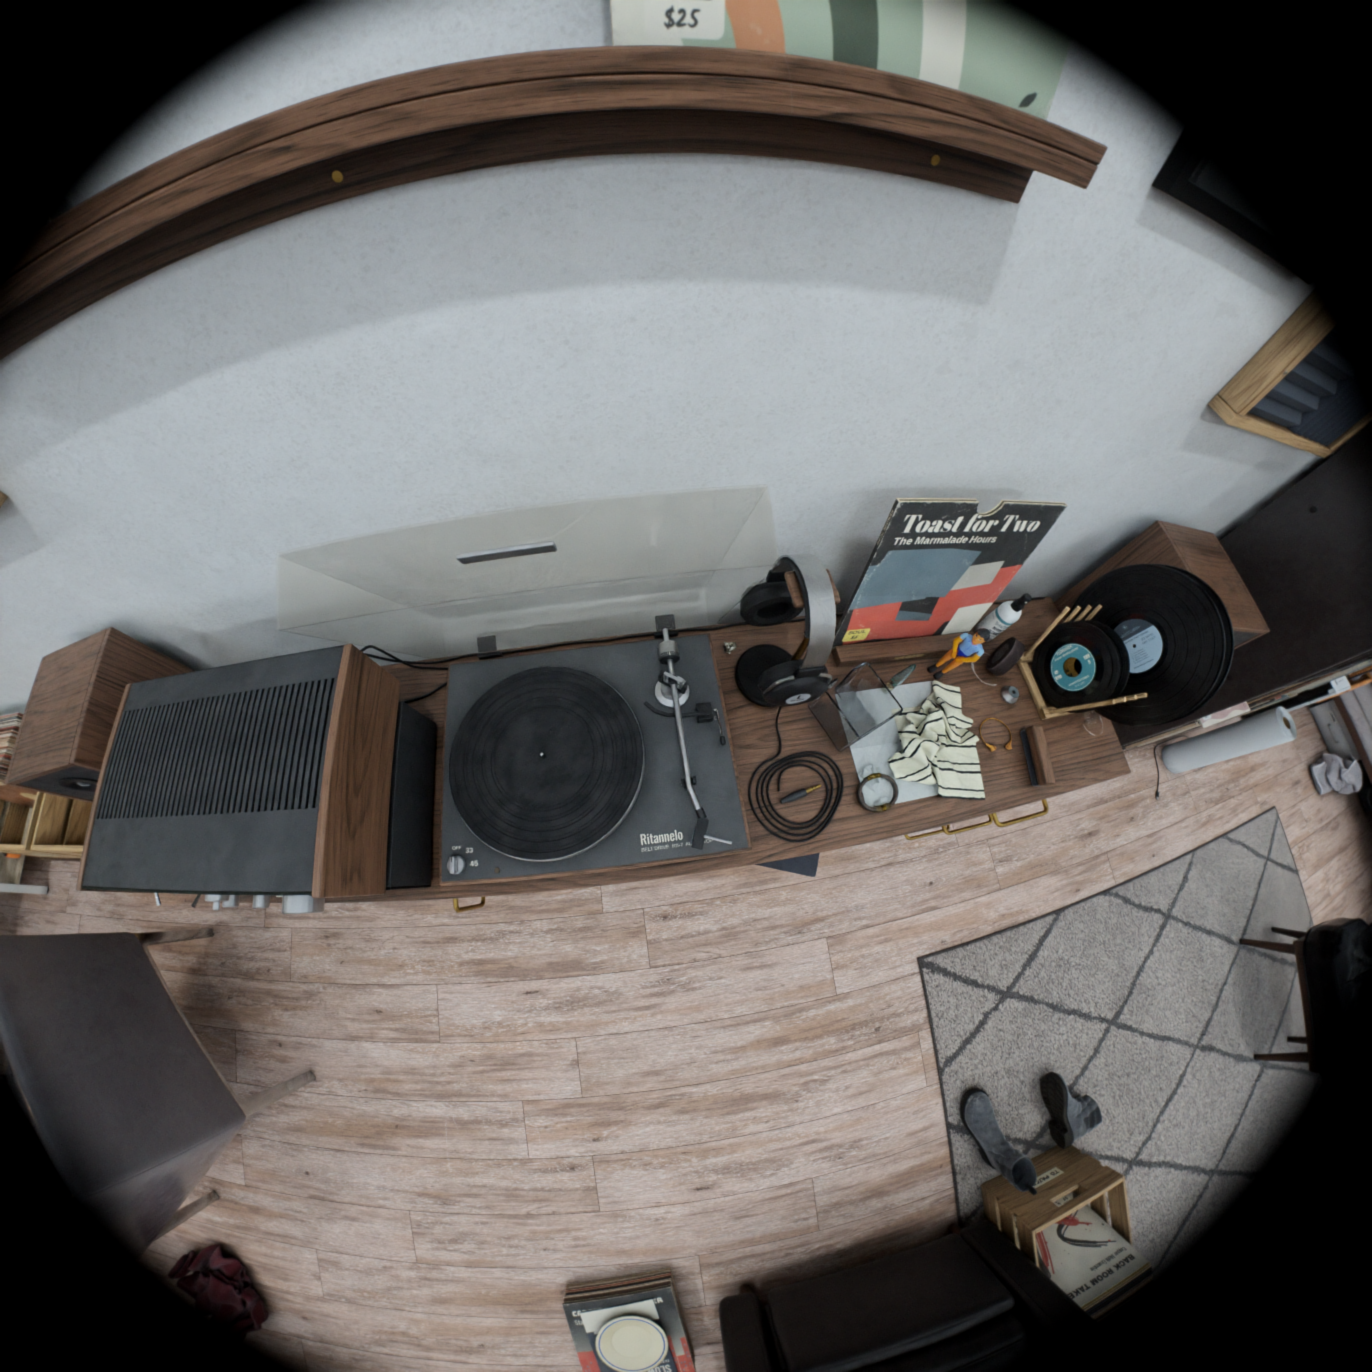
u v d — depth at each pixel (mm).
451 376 367
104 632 512
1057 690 698
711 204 262
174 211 146
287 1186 841
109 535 405
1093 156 162
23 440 260
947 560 594
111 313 213
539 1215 875
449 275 284
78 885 351
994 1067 1008
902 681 686
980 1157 899
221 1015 1037
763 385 423
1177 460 517
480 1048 1066
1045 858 1266
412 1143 940
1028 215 251
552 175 232
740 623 786
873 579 615
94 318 209
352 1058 1028
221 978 1086
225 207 184
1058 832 1300
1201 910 1139
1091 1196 660
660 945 1195
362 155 187
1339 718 1320
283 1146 893
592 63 142
